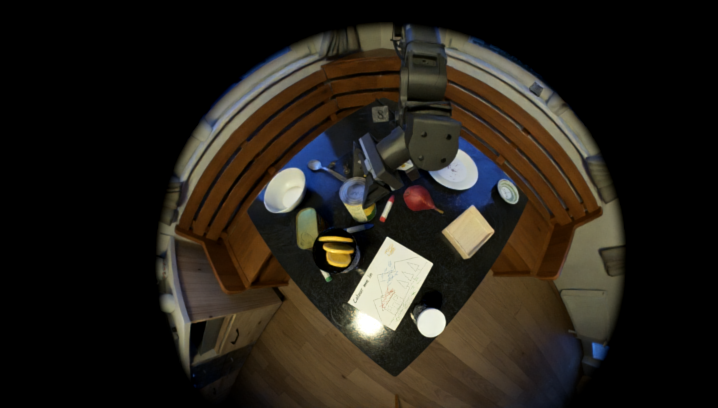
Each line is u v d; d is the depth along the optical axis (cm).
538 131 38.0
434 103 12.2
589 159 20.6
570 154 32.0
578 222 46.6
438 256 38.6
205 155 28.2
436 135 12.6
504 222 39.7
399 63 41.7
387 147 19.7
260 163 59.8
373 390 101.9
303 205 40.3
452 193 40.6
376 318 36.6
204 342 38.8
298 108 51.9
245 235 68.3
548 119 29.1
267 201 34.8
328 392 101.0
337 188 40.8
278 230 39.5
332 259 22.3
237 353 73.7
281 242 39.1
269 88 30.7
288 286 111.5
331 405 99.2
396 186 25.1
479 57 27.1
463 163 41.2
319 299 37.3
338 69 41.9
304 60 27.2
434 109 13.5
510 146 57.8
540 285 111.0
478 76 36.3
